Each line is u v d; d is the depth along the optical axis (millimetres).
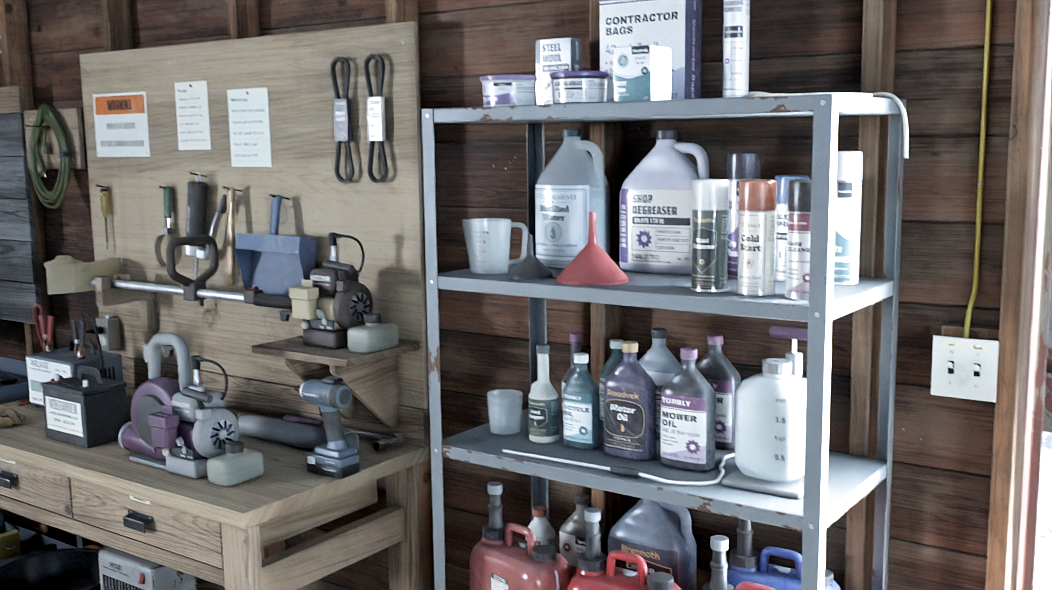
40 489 2863
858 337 2114
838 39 2150
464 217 2768
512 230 2684
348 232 2876
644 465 2097
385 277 2818
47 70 3775
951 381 2016
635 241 2205
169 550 2555
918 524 2182
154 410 2649
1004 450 1981
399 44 2687
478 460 2206
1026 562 2123
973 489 2110
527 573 2218
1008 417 1970
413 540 2847
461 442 2275
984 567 2117
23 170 3750
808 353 1759
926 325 2122
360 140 2807
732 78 2065
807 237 1797
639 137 2441
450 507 2936
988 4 1971
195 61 3150
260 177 3051
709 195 1891
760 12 2237
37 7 3760
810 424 1773
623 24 2194
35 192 3877
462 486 2890
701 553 2486
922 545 2185
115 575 2905
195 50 3144
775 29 2223
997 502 2001
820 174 1709
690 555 2283
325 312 2691
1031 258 1966
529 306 2535
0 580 3210
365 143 2798
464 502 2894
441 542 2294
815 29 2175
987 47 1981
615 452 2150
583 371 2195
